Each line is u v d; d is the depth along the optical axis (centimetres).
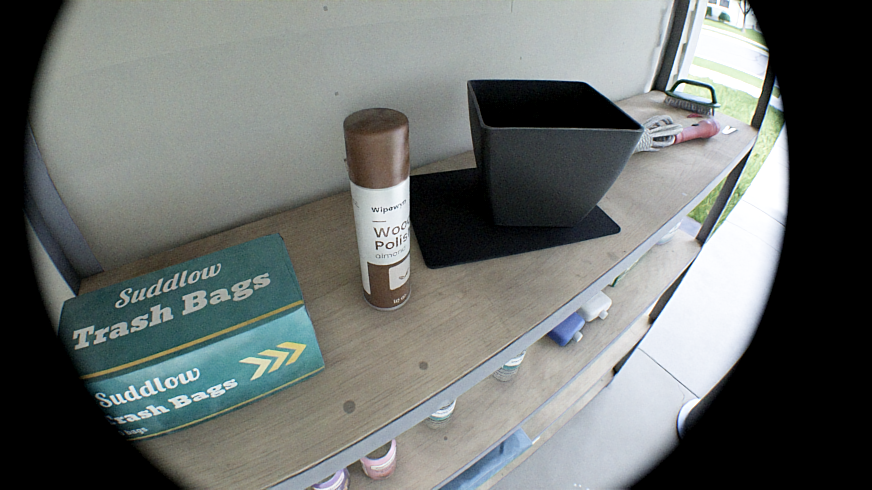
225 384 25.0
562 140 36.5
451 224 47.9
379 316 35.9
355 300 37.7
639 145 62.1
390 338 33.7
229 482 22.1
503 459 82.0
